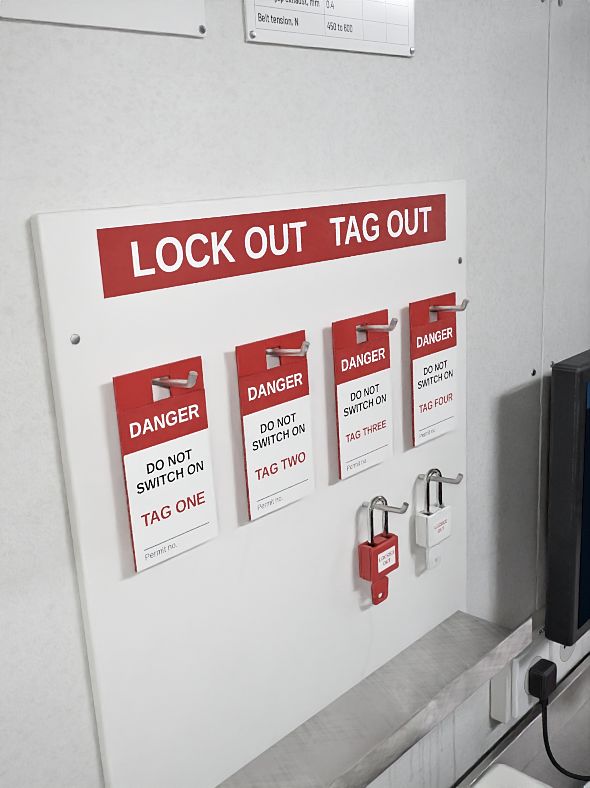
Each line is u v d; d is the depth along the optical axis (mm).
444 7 819
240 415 676
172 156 608
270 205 668
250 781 719
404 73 788
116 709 625
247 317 666
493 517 1035
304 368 703
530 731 1134
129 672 629
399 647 896
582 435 919
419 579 906
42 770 600
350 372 748
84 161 557
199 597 671
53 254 535
